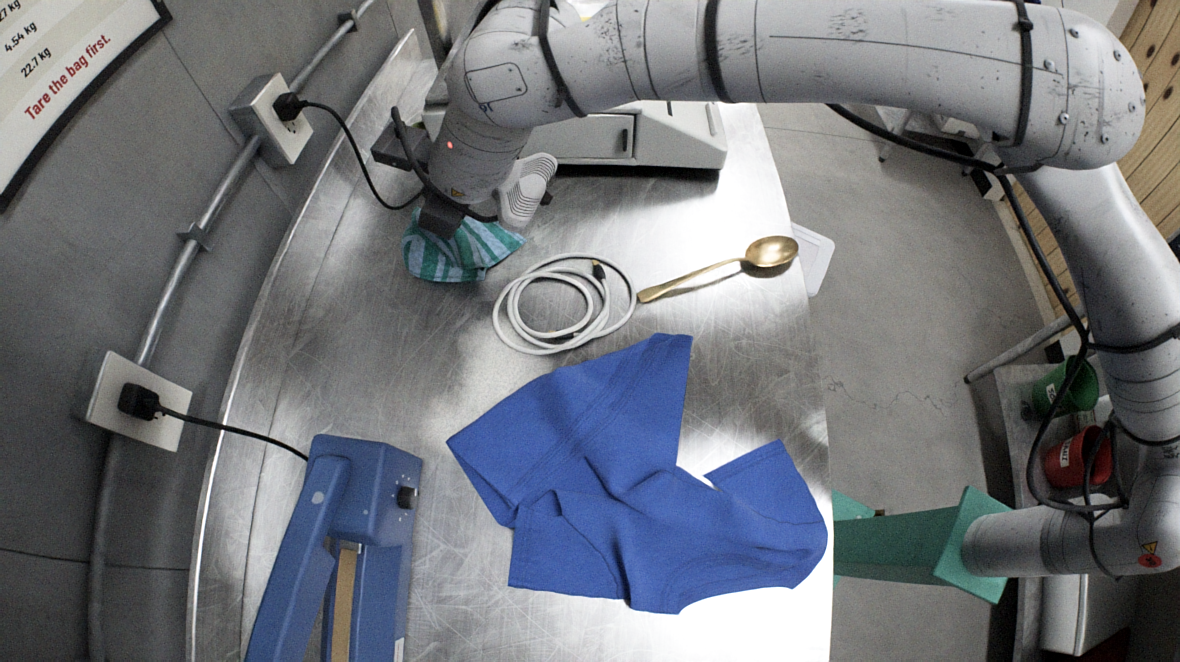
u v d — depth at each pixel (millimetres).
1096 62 105
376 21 762
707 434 517
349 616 358
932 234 1736
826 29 171
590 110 266
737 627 404
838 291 1614
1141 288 149
